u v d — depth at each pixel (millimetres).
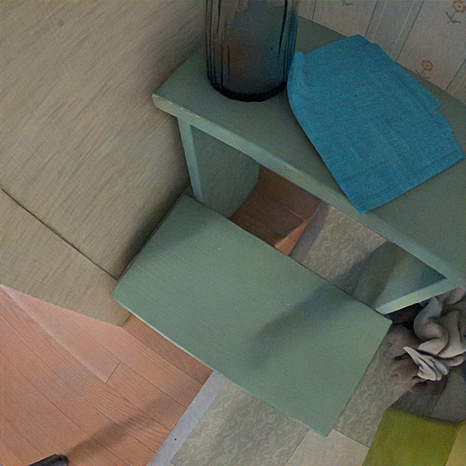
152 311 481
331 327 471
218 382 658
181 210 530
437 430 421
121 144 379
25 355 672
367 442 612
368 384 653
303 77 302
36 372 660
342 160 287
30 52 206
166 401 648
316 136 290
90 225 411
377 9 368
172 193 582
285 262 503
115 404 644
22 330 690
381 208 280
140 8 274
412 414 522
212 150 449
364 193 279
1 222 267
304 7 431
